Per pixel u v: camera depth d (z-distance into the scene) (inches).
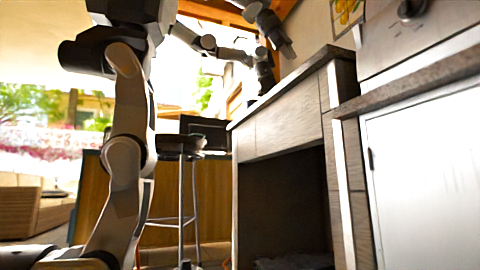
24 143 334.97
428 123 15.38
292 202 52.79
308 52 73.71
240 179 49.35
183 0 75.60
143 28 32.58
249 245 47.07
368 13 24.54
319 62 25.16
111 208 27.09
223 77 170.47
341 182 21.89
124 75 29.59
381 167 18.31
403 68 18.00
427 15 16.68
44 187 148.41
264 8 35.85
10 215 91.89
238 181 49.17
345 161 21.72
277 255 48.81
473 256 12.76
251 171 50.68
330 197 23.21
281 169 53.55
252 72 117.69
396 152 17.27
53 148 342.43
